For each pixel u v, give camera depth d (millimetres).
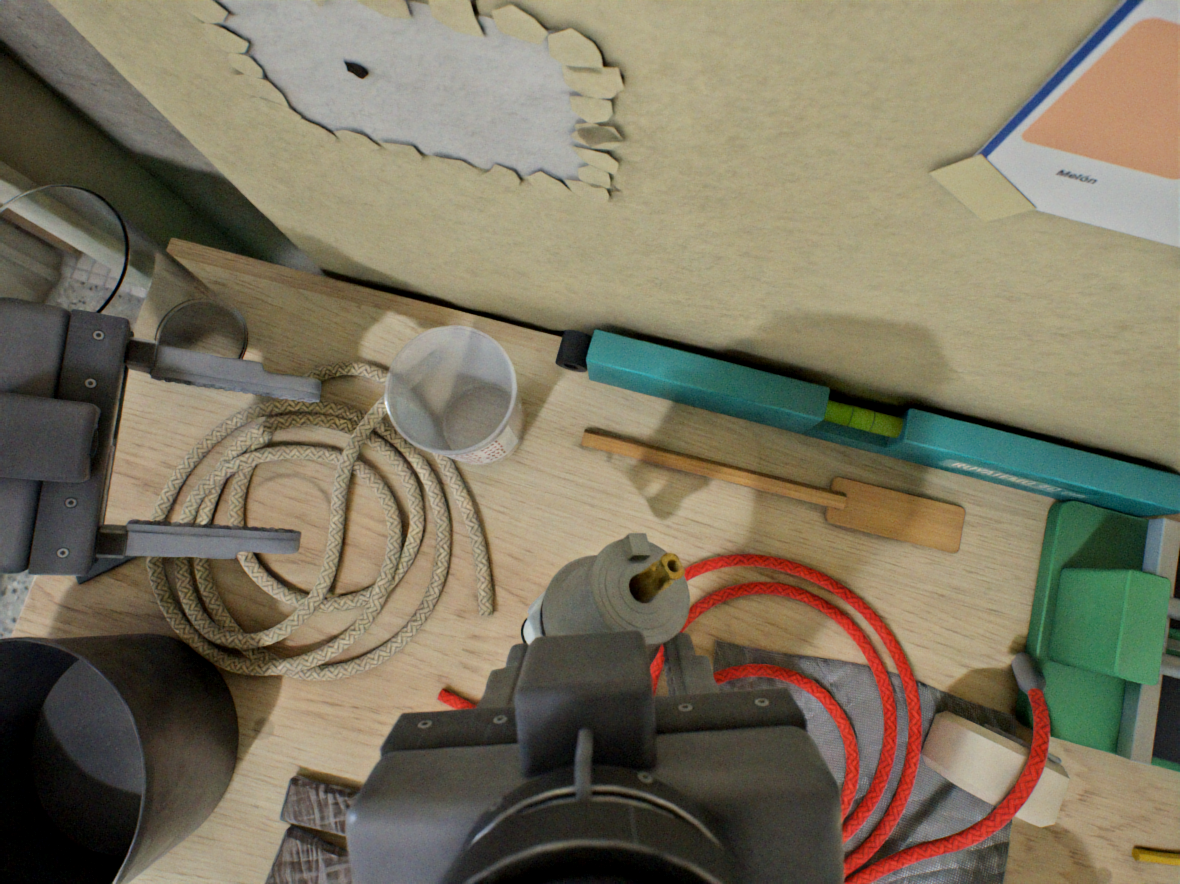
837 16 176
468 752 170
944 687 445
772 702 186
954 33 171
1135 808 429
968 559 459
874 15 172
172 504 477
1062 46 166
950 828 428
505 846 122
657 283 372
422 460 471
